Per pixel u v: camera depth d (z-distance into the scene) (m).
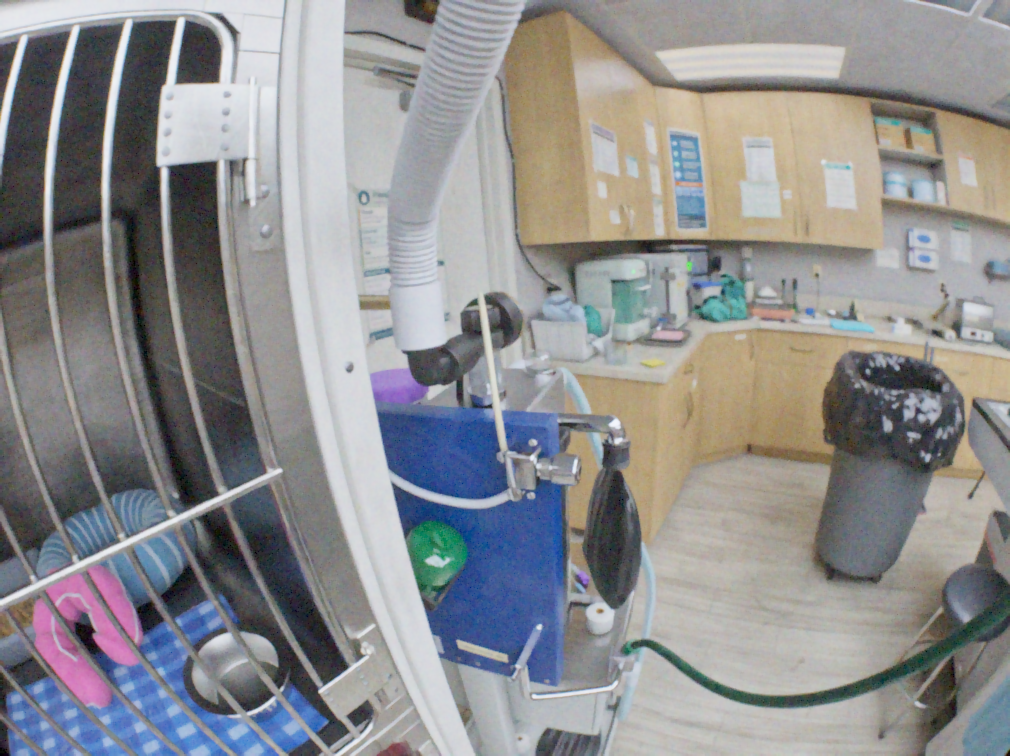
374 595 0.309
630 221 2.009
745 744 0.838
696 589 1.623
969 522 1.289
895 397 1.067
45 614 0.223
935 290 1.970
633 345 2.046
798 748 0.734
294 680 0.357
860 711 0.744
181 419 0.532
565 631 0.508
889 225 2.095
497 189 1.688
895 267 2.151
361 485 0.285
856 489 1.263
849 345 2.074
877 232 1.966
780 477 2.326
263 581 0.217
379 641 0.315
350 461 0.278
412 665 0.343
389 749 0.515
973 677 0.441
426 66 0.168
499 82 1.598
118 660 0.252
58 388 0.483
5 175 0.171
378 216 1.320
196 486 0.618
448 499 0.430
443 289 1.607
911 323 2.045
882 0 0.714
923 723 0.517
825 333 2.138
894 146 1.703
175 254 0.364
